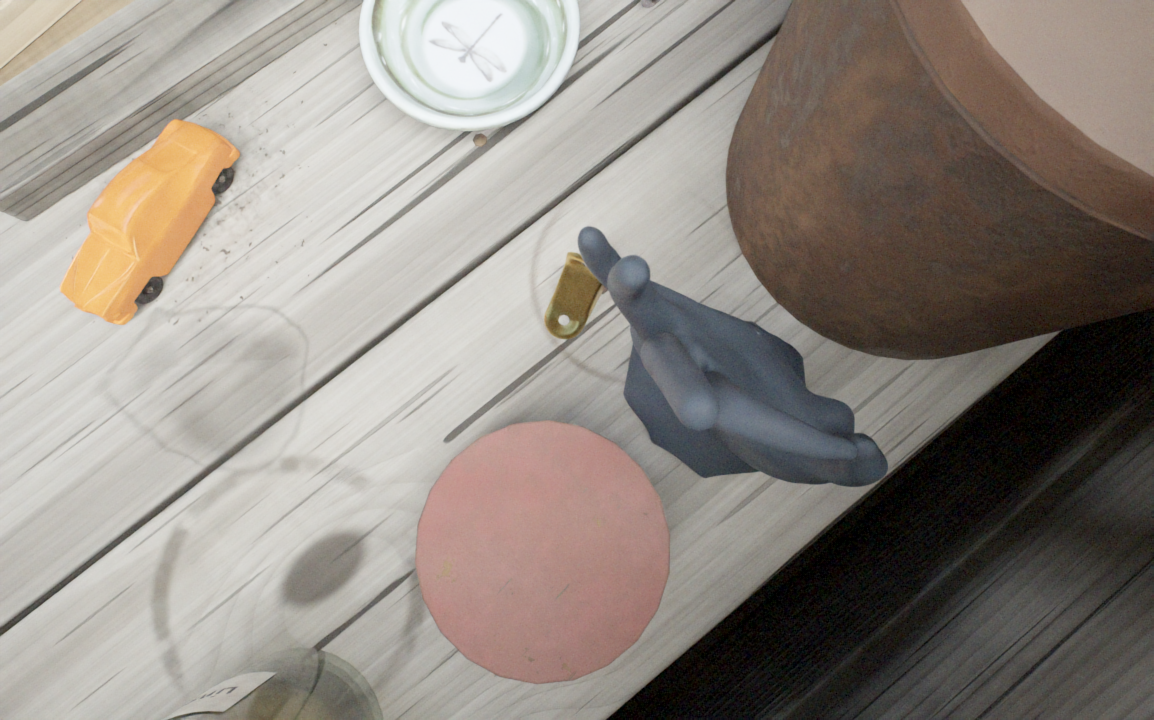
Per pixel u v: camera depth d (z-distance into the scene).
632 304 0.156
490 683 0.259
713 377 0.159
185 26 0.276
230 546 0.268
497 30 0.287
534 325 0.279
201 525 0.269
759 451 0.191
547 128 0.290
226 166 0.278
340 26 0.298
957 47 0.122
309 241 0.285
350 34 0.298
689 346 0.177
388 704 0.259
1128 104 0.113
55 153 0.269
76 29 0.300
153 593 0.266
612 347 0.277
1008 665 0.207
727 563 0.264
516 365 0.276
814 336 0.276
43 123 0.271
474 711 0.258
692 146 0.288
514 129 0.290
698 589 0.263
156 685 0.261
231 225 0.286
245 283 0.283
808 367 0.274
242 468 0.272
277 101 0.294
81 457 0.274
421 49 0.286
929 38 0.127
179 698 0.260
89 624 0.265
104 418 0.276
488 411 0.274
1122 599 0.196
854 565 0.345
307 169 0.289
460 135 0.290
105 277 0.258
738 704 0.298
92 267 0.258
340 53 0.297
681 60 0.293
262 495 0.271
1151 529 0.214
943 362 0.274
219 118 0.293
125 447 0.274
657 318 0.173
